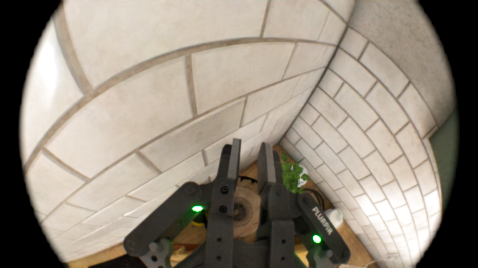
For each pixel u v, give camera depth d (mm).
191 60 89
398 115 178
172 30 60
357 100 280
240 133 253
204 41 81
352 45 217
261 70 151
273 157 100
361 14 145
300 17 111
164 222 50
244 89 159
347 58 249
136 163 119
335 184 463
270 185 81
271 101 238
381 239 249
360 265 274
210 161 257
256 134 329
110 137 76
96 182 83
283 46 139
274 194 72
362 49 200
